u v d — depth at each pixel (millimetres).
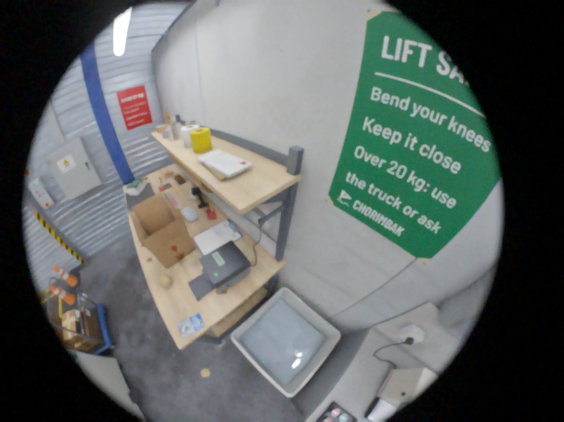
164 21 958
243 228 1151
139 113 1462
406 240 387
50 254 1108
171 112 1375
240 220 1121
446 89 159
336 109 383
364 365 507
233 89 626
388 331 565
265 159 654
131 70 1107
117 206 1799
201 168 594
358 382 450
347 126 387
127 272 1683
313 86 391
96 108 990
